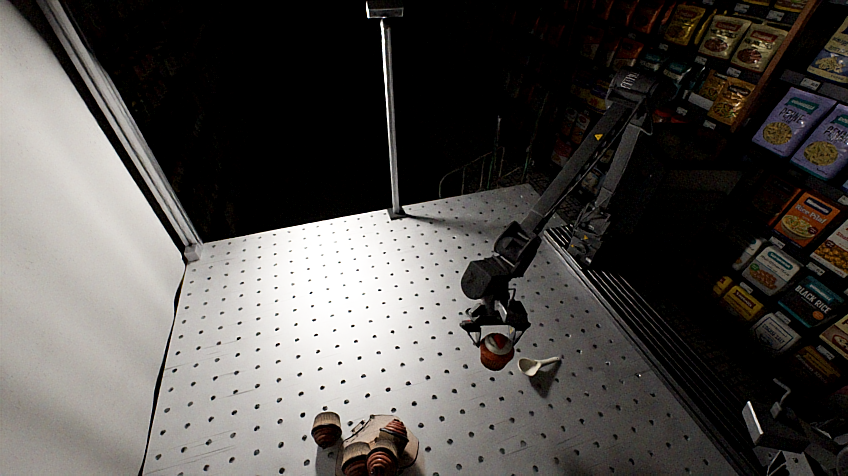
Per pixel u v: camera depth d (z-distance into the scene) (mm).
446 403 822
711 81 1784
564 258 1145
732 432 736
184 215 1108
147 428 771
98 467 617
